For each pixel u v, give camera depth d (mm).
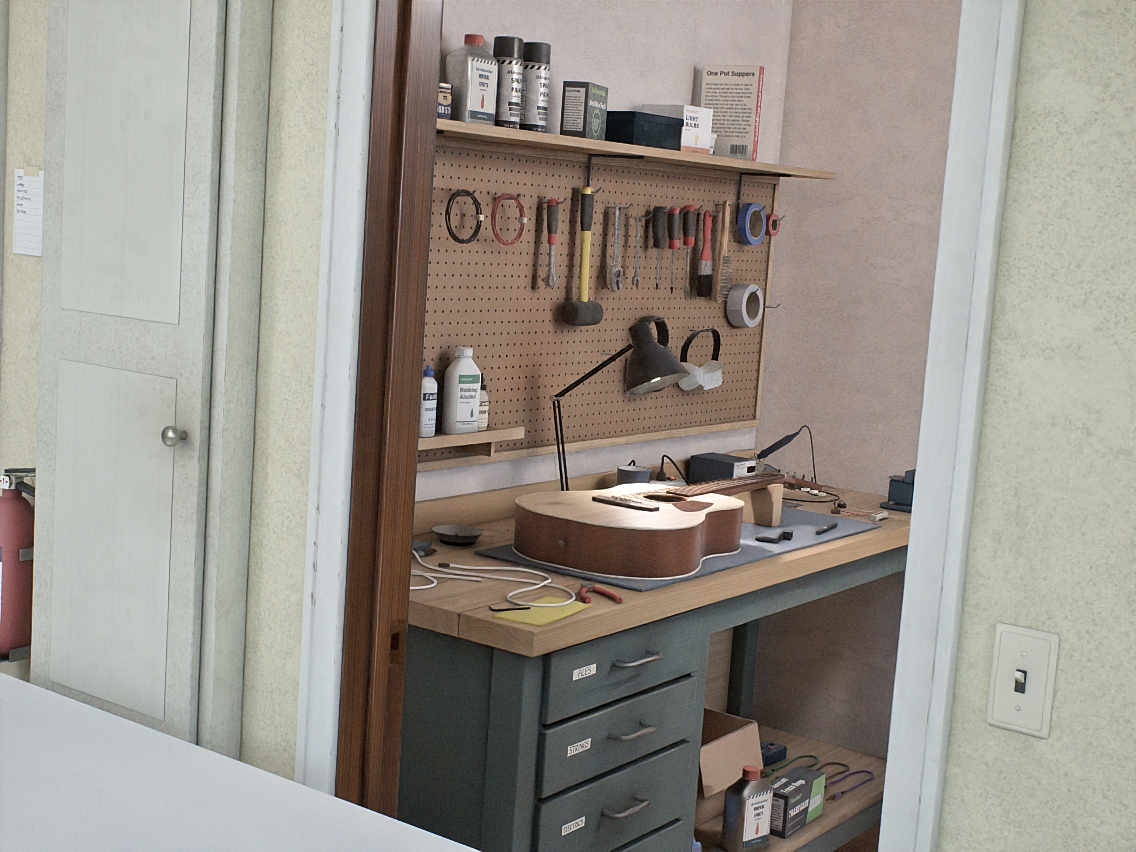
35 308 2683
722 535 3389
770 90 4462
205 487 2360
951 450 1737
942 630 1751
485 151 3430
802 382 4557
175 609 2396
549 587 3034
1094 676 1676
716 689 4543
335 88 2224
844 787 4147
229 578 2388
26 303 2696
